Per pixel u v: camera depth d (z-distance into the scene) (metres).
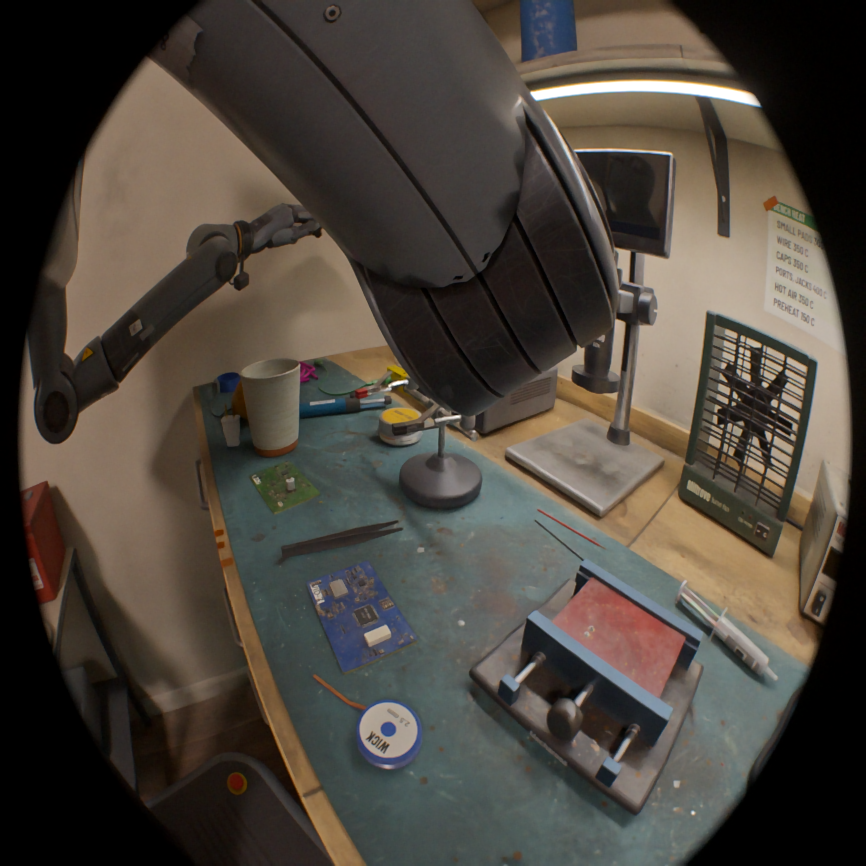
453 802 0.165
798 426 0.263
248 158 0.692
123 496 0.686
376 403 0.646
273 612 0.274
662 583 0.305
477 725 0.209
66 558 0.533
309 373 0.782
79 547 0.606
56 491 0.541
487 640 0.267
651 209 0.347
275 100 0.071
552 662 0.225
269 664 0.232
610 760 0.157
